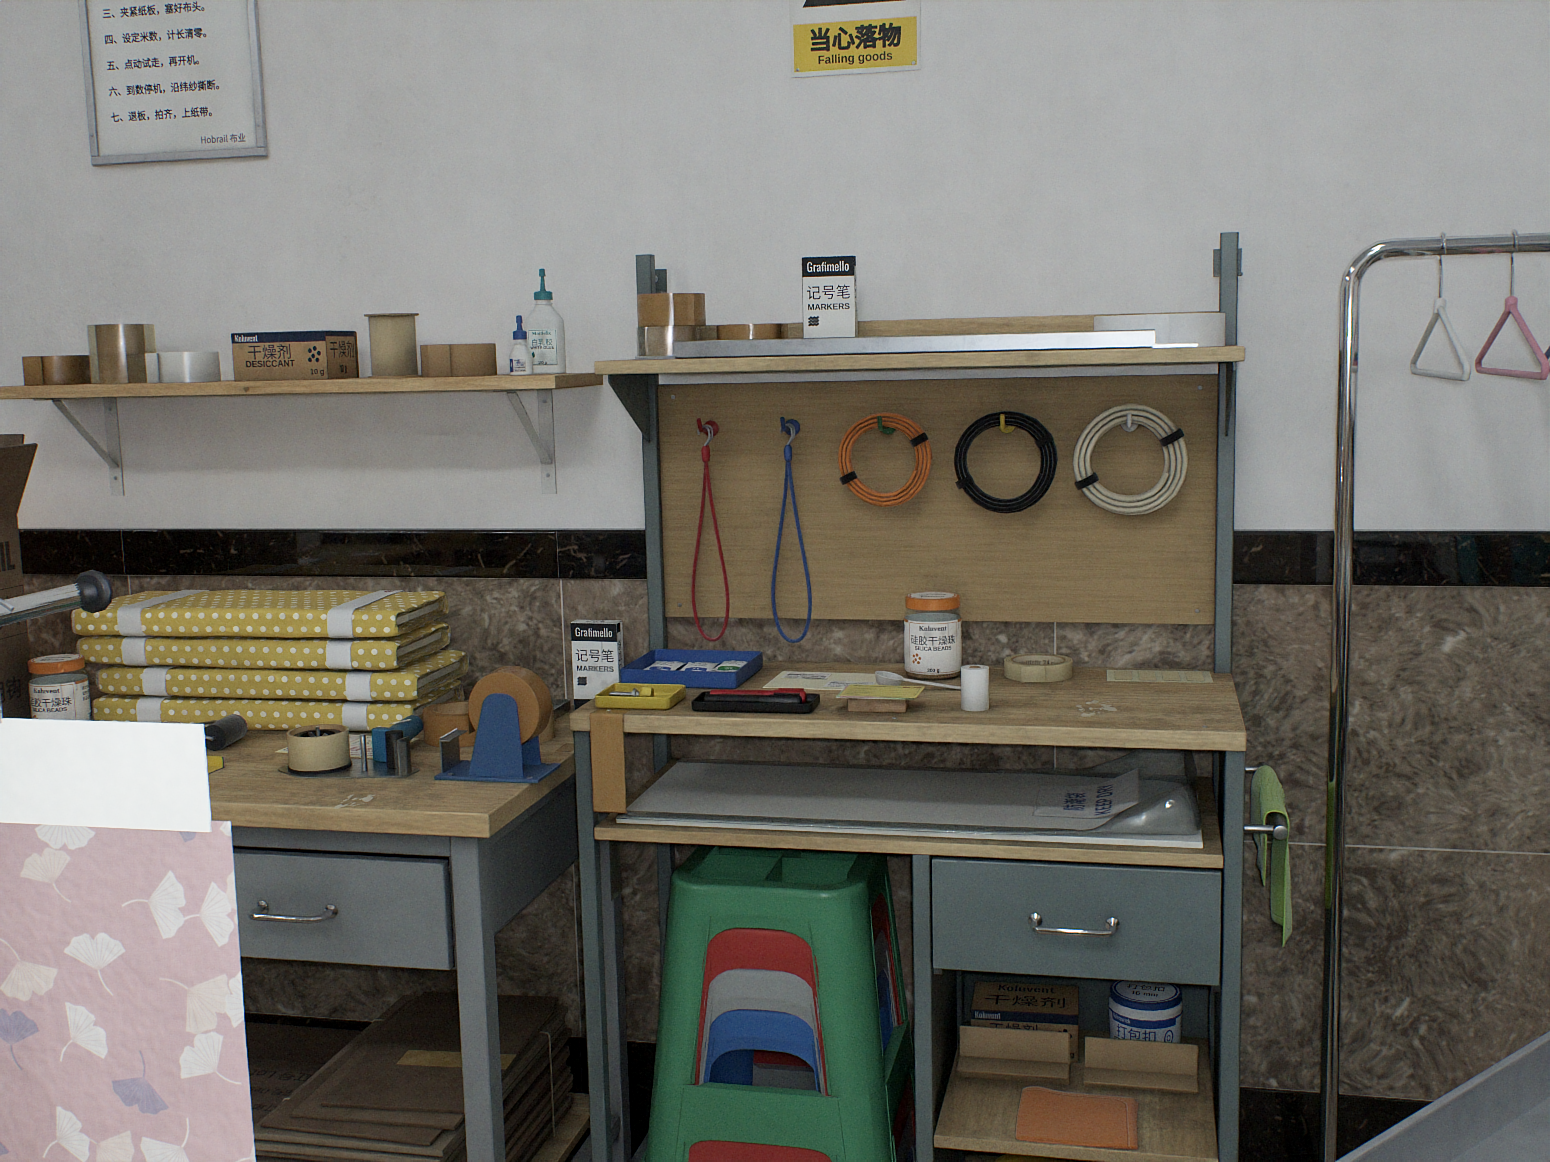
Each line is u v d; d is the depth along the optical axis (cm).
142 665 254.8
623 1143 267.6
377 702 249.8
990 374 246.7
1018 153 241.1
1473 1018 242.6
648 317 240.1
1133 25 234.9
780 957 226.8
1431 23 226.2
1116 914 210.7
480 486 267.7
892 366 222.3
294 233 268.5
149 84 269.6
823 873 238.7
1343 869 219.4
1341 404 210.7
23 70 275.2
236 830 215.8
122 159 272.1
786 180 249.3
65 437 283.6
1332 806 218.2
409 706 247.0
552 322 251.9
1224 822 206.5
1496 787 237.1
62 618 286.7
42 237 278.9
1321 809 243.2
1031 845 212.9
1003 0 238.4
